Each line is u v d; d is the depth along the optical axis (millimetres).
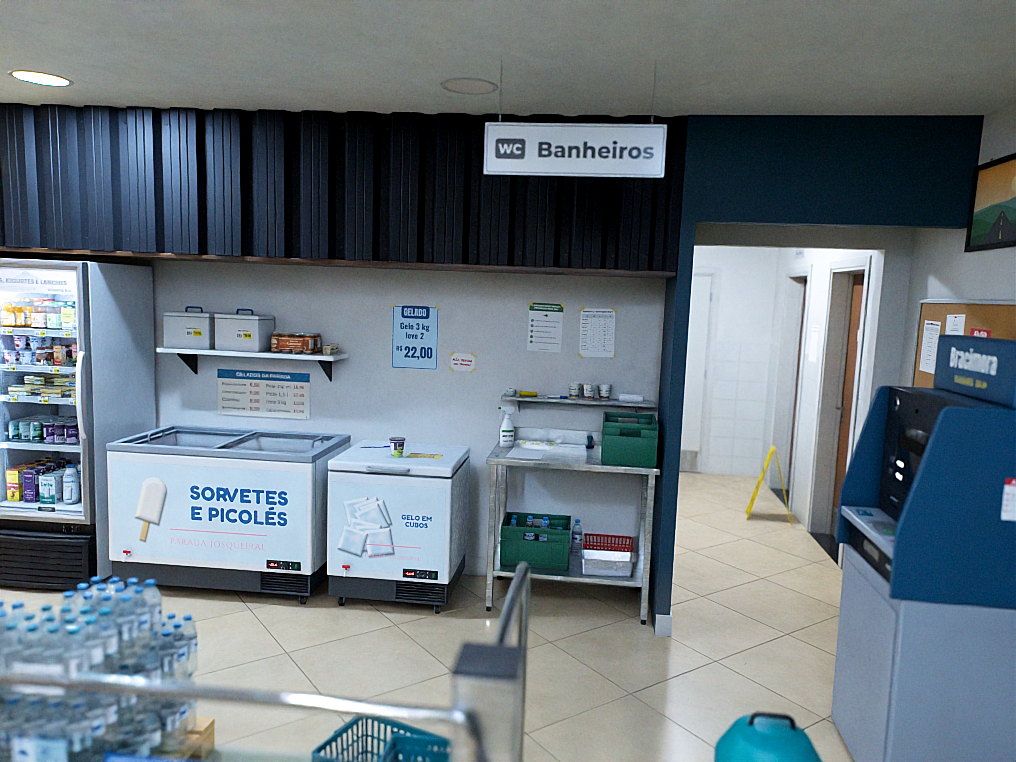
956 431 2553
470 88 3452
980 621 2617
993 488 2561
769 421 7666
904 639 2653
